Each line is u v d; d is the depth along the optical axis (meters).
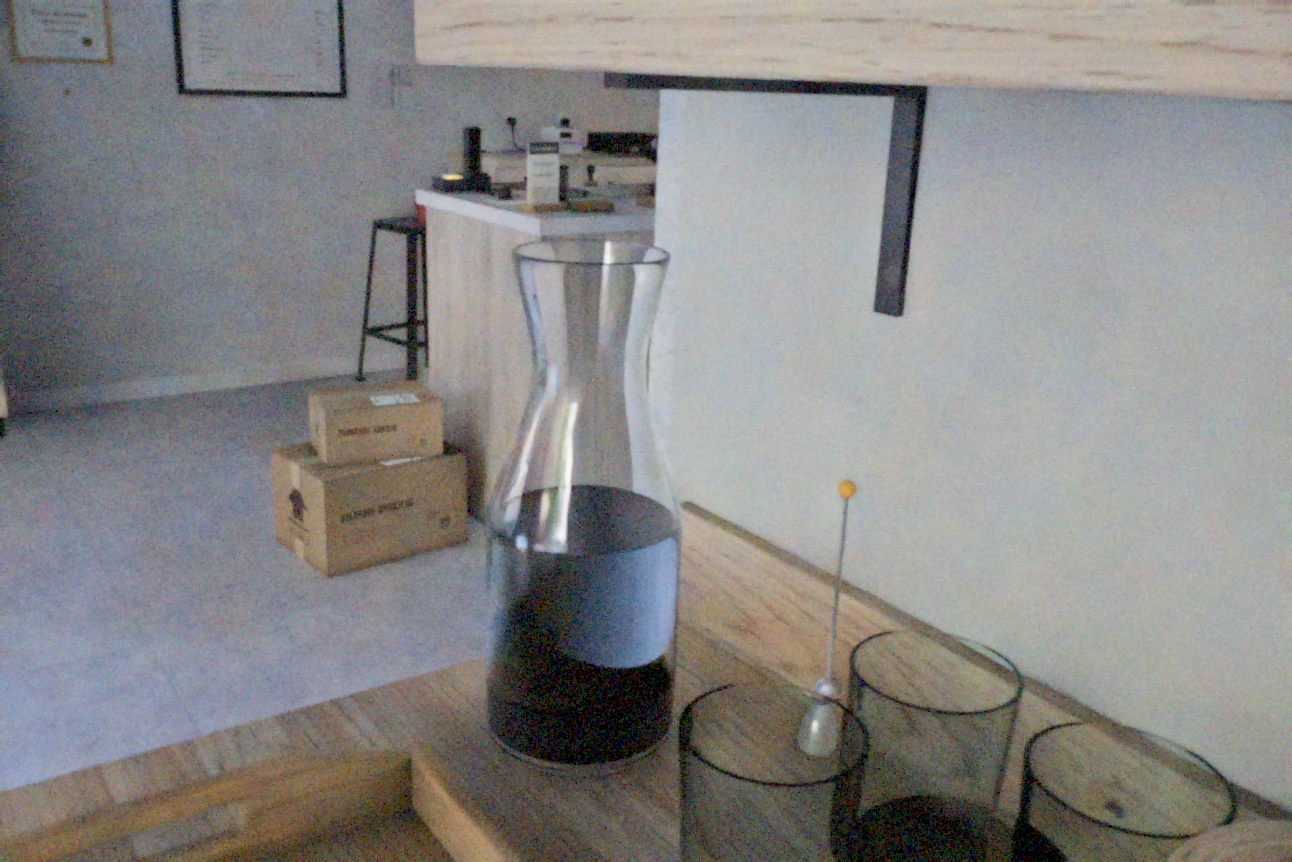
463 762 0.571
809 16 0.315
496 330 3.021
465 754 0.577
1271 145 0.413
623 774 0.566
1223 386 0.440
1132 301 0.466
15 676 2.373
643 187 3.563
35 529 3.101
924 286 0.554
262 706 2.300
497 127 4.861
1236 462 0.440
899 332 0.571
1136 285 0.463
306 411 4.235
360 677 2.423
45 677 2.374
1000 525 0.536
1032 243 0.501
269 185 4.382
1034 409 0.512
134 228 4.147
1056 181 0.487
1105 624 0.497
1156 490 0.469
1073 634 0.511
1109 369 0.479
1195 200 0.439
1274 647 0.438
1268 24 0.217
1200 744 0.468
